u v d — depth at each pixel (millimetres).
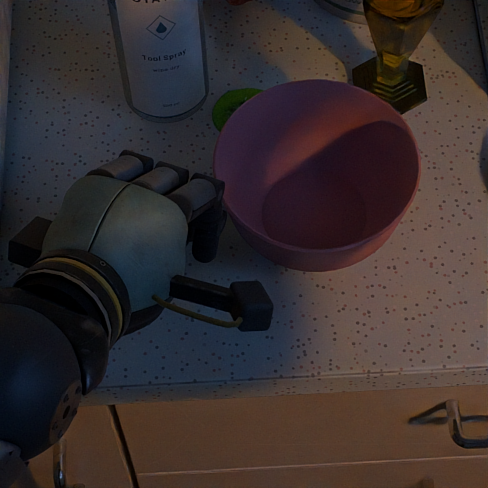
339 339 799
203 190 723
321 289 817
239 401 844
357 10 903
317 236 831
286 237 831
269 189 849
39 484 969
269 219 838
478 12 924
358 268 823
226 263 828
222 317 809
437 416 884
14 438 576
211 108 888
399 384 803
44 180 862
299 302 812
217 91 895
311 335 801
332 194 846
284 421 879
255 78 899
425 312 807
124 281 665
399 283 817
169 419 866
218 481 982
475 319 803
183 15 789
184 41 810
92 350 620
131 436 890
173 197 696
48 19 930
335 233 832
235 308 673
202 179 737
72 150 874
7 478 586
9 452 573
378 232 759
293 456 941
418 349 794
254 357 795
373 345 796
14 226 845
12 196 857
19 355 574
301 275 822
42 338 585
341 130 841
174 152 871
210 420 871
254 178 841
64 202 696
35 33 924
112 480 968
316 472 974
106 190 680
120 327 657
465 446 844
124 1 773
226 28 922
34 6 936
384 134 819
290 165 853
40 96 896
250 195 836
